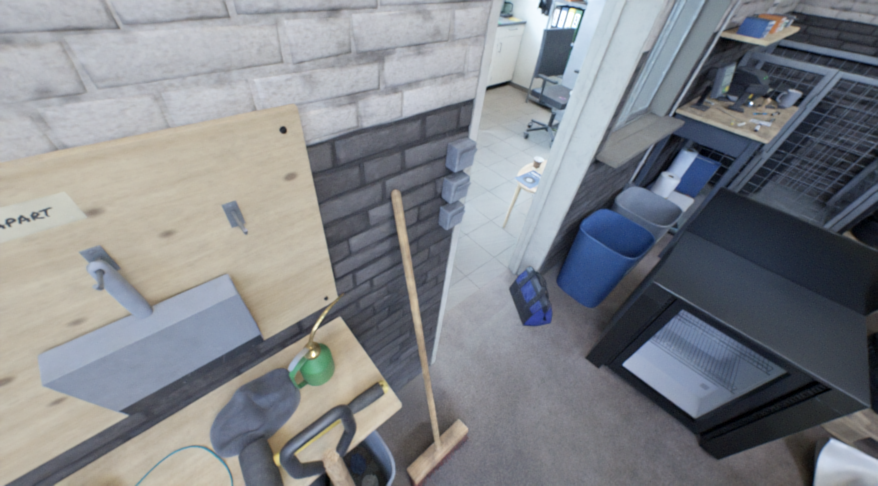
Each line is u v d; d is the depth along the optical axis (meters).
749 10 1.885
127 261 0.457
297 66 0.477
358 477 1.384
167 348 0.524
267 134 0.483
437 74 0.653
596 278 1.944
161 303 0.509
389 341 1.236
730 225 1.489
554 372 1.789
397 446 1.481
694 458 1.531
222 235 0.528
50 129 0.352
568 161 1.630
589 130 1.487
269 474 0.600
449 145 0.789
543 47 3.348
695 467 1.505
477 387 1.700
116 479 0.620
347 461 1.422
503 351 1.858
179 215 0.467
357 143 0.621
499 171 3.282
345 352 0.835
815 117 2.531
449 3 0.585
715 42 1.738
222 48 0.406
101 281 0.397
